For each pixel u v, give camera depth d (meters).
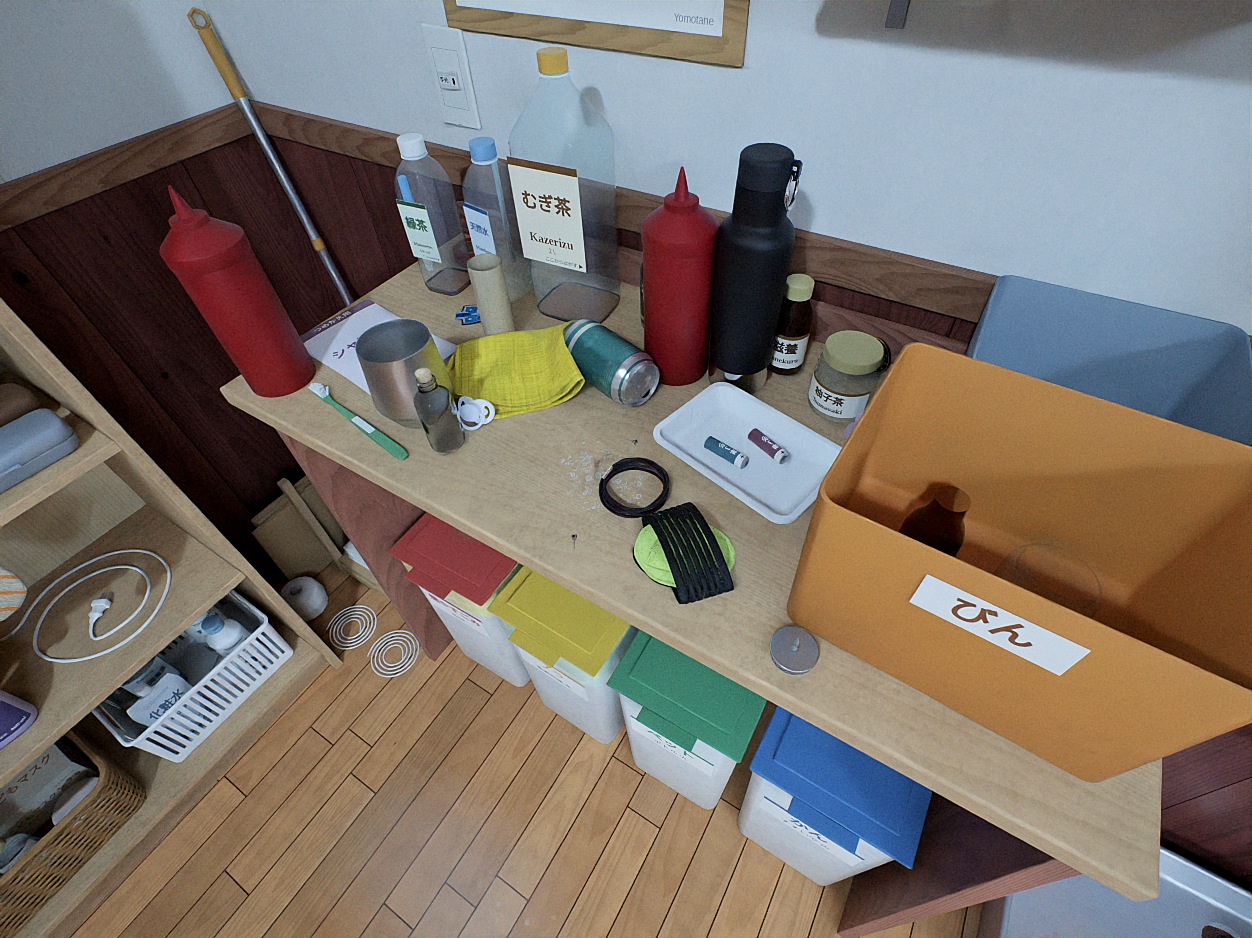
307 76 0.971
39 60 0.854
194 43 0.999
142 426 1.142
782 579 0.538
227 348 0.676
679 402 0.698
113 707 1.185
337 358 0.764
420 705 1.327
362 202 1.101
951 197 0.598
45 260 0.934
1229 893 0.991
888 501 0.587
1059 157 0.533
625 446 0.654
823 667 0.483
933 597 0.380
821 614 0.471
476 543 1.075
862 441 0.481
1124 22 0.459
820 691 0.470
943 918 1.049
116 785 1.128
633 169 0.767
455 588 1.021
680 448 0.645
